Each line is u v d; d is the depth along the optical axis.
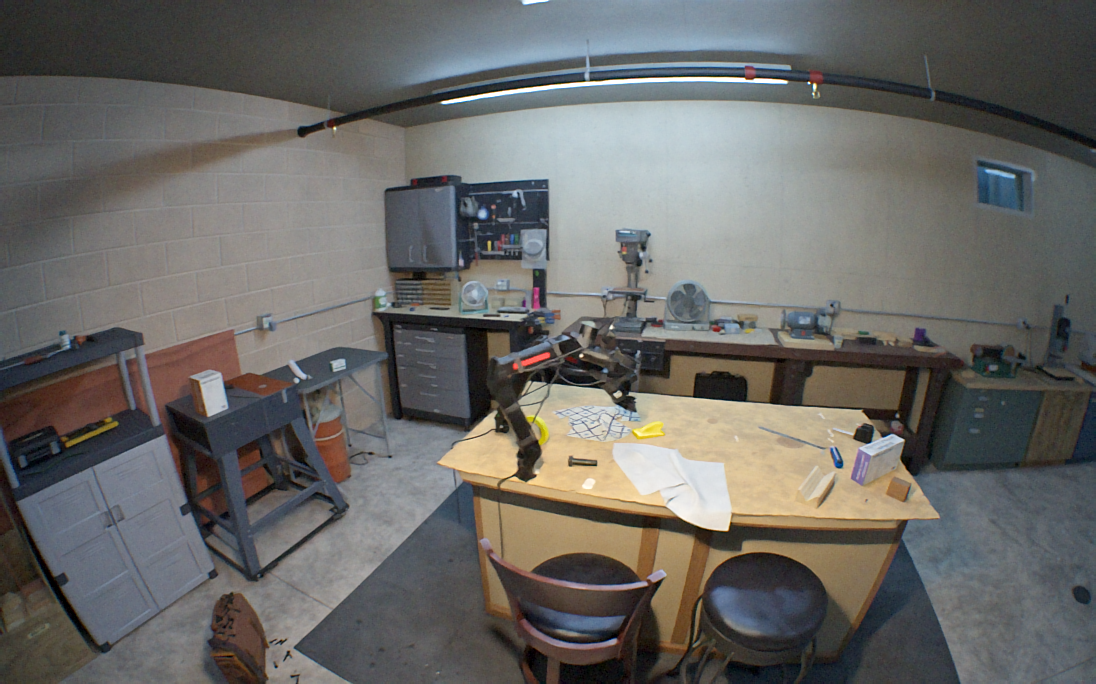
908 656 1.178
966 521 1.912
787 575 1.120
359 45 1.980
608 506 1.383
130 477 1.441
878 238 2.880
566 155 3.640
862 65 1.864
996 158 2.265
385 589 1.983
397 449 3.536
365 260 3.788
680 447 1.672
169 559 1.573
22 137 0.998
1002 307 2.496
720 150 3.202
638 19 1.817
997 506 1.917
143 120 1.698
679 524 1.444
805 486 1.249
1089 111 0.991
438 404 3.881
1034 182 2.120
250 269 2.642
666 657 1.556
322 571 2.062
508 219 3.856
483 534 1.756
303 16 1.525
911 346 2.659
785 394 2.878
